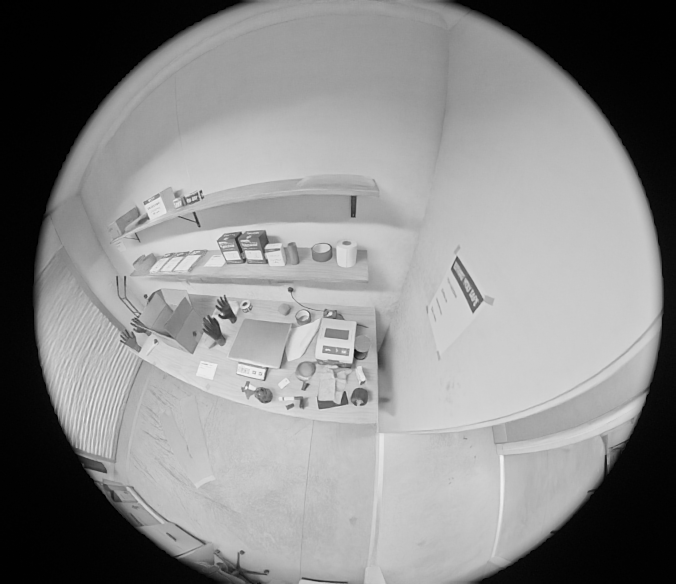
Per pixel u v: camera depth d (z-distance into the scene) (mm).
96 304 700
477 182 324
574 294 114
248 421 1311
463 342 409
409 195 656
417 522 636
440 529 517
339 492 924
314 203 714
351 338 861
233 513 575
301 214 755
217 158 513
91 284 626
